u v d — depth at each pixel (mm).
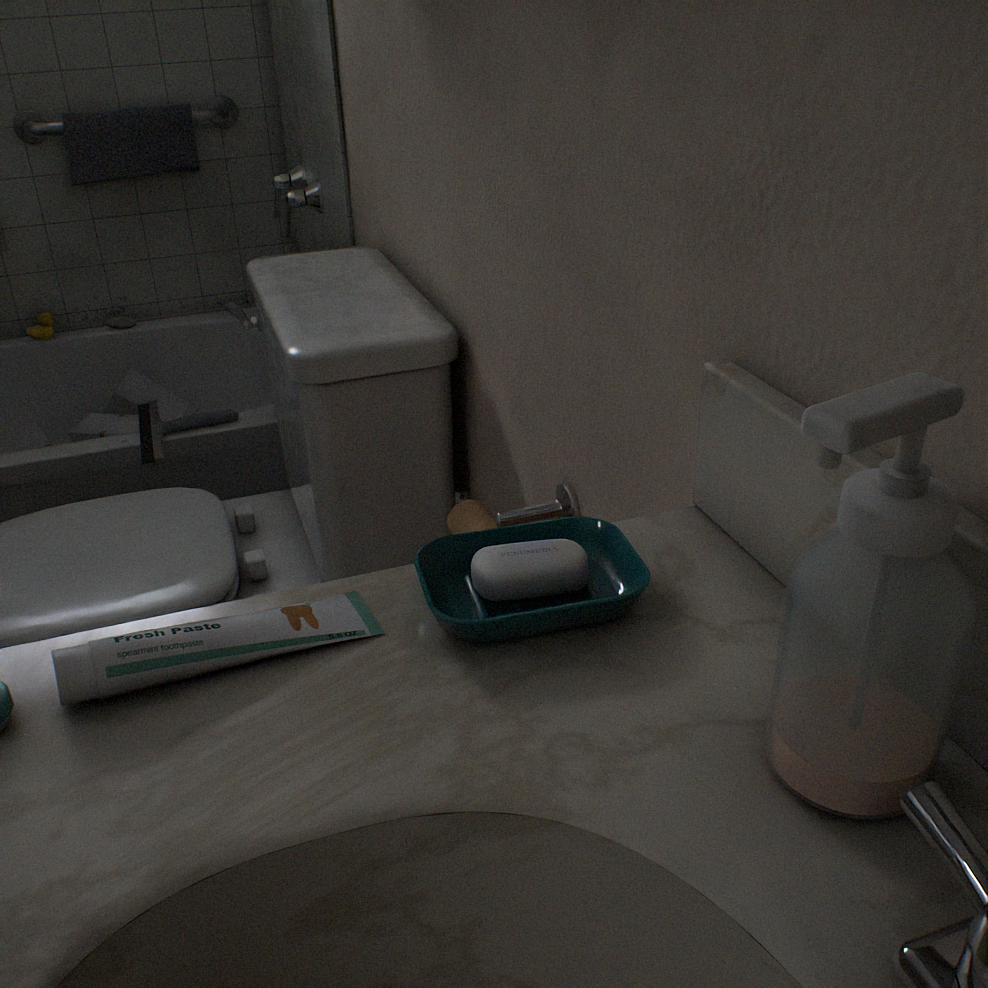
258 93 2246
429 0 1050
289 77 2039
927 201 422
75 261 2283
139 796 426
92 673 468
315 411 1125
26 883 386
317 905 418
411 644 516
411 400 1154
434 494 1227
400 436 1172
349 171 1653
